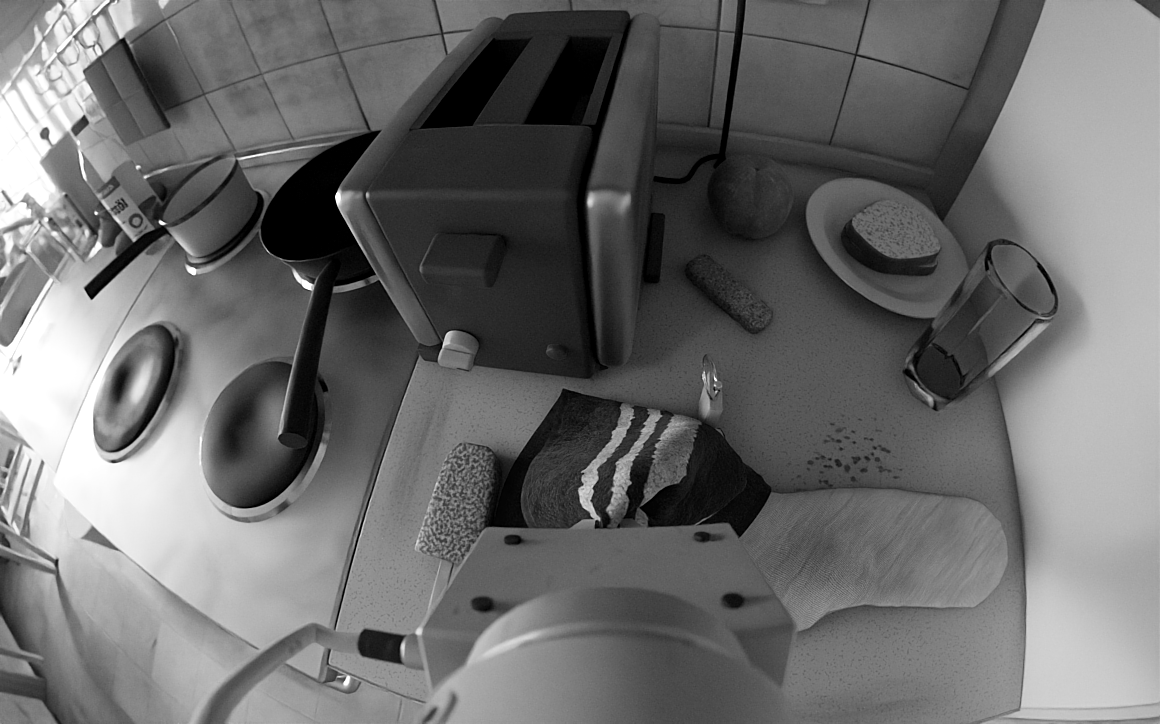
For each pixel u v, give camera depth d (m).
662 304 0.402
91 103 0.441
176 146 0.597
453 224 0.230
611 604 0.084
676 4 0.380
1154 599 0.097
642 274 0.396
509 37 0.330
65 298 0.526
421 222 0.231
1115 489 0.163
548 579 0.125
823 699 0.224
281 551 0.299
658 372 0.367
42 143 0.547
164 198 0.613
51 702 0.613
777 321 0.385
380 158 0.239
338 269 0.390
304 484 0.328
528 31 0.327
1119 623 0.120
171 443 0.354
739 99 0.460
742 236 0.441
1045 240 0.264
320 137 0.582
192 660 0.906
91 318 0.478
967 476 0.292
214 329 0.430
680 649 0.064
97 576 1.009
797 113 0.456
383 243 0.256
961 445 0.307
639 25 0.320
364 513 0.319
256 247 0.498
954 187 0.472
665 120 0.504
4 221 0.810
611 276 0.246
